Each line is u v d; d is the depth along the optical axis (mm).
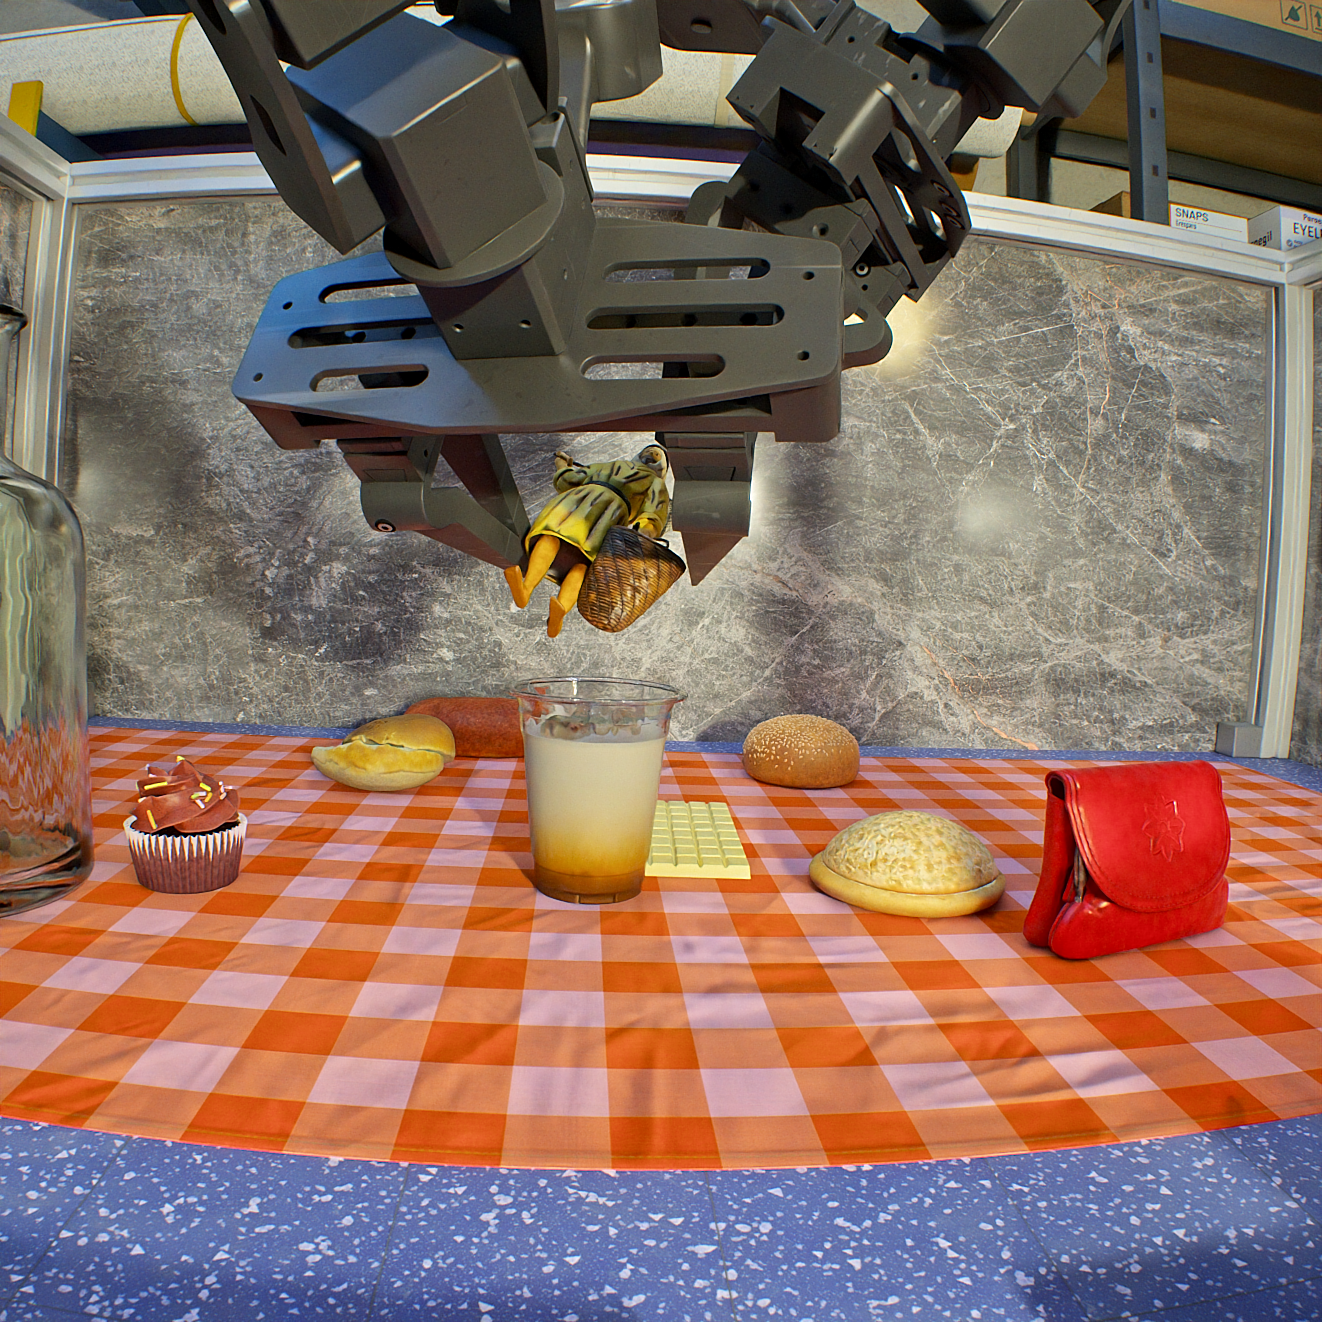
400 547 985
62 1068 307
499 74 168
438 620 995
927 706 1038
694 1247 250
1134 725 1057
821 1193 277
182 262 936
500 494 310
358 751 714
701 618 1012
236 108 1071
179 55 1015
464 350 225
